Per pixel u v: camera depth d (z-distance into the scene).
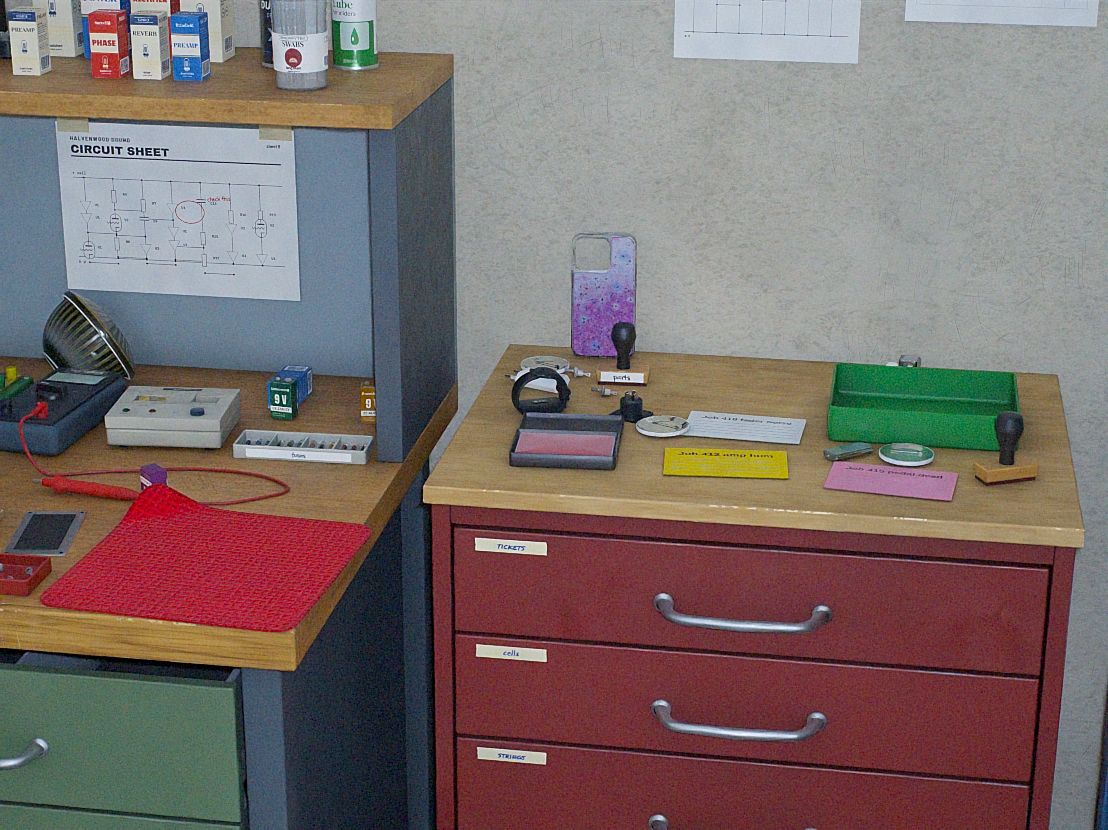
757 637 2.137
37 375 2.603
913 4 2.371
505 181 2.522
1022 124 2.399
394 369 2.291
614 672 2.177
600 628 2.163
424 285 2.380
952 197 2.440
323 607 2.027
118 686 2.026
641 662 2.168
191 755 2.038
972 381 2.356
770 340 2.534
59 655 2.217
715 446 2.239
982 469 2.135
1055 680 2.101
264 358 2.613
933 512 2.070
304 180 2.527
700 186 2.485
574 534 2.137
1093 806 2.669
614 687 2.183
